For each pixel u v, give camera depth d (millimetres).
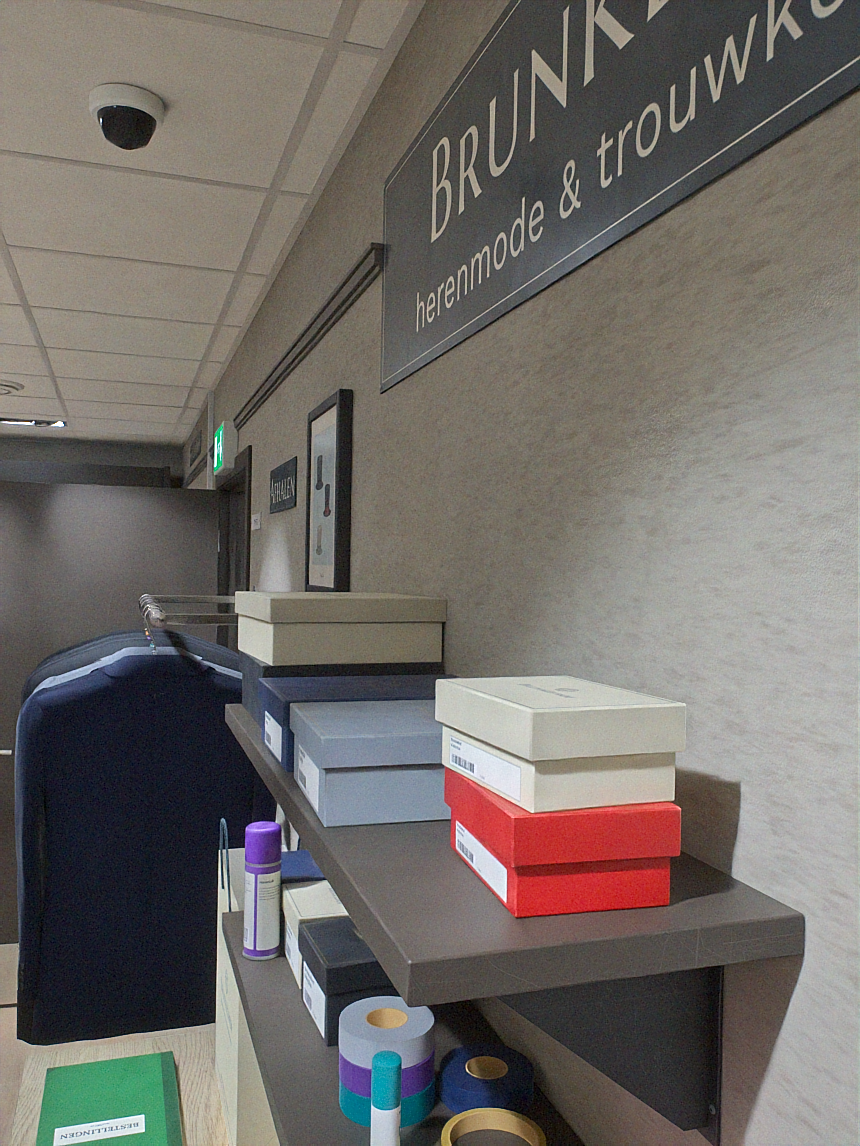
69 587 3800
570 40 869
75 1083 1594
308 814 756
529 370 954
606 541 797
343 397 1684
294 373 2280
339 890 630
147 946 1966
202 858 2000
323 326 1904
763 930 548
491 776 591
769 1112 588
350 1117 843
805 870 561
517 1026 959
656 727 565
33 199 2068
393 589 1420
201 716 1989
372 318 1566
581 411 844
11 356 3690
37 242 2349
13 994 3764
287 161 1843
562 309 884
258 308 2909
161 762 1968
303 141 1757
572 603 856
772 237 598
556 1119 850
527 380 959
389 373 1447
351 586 1680
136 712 1946
